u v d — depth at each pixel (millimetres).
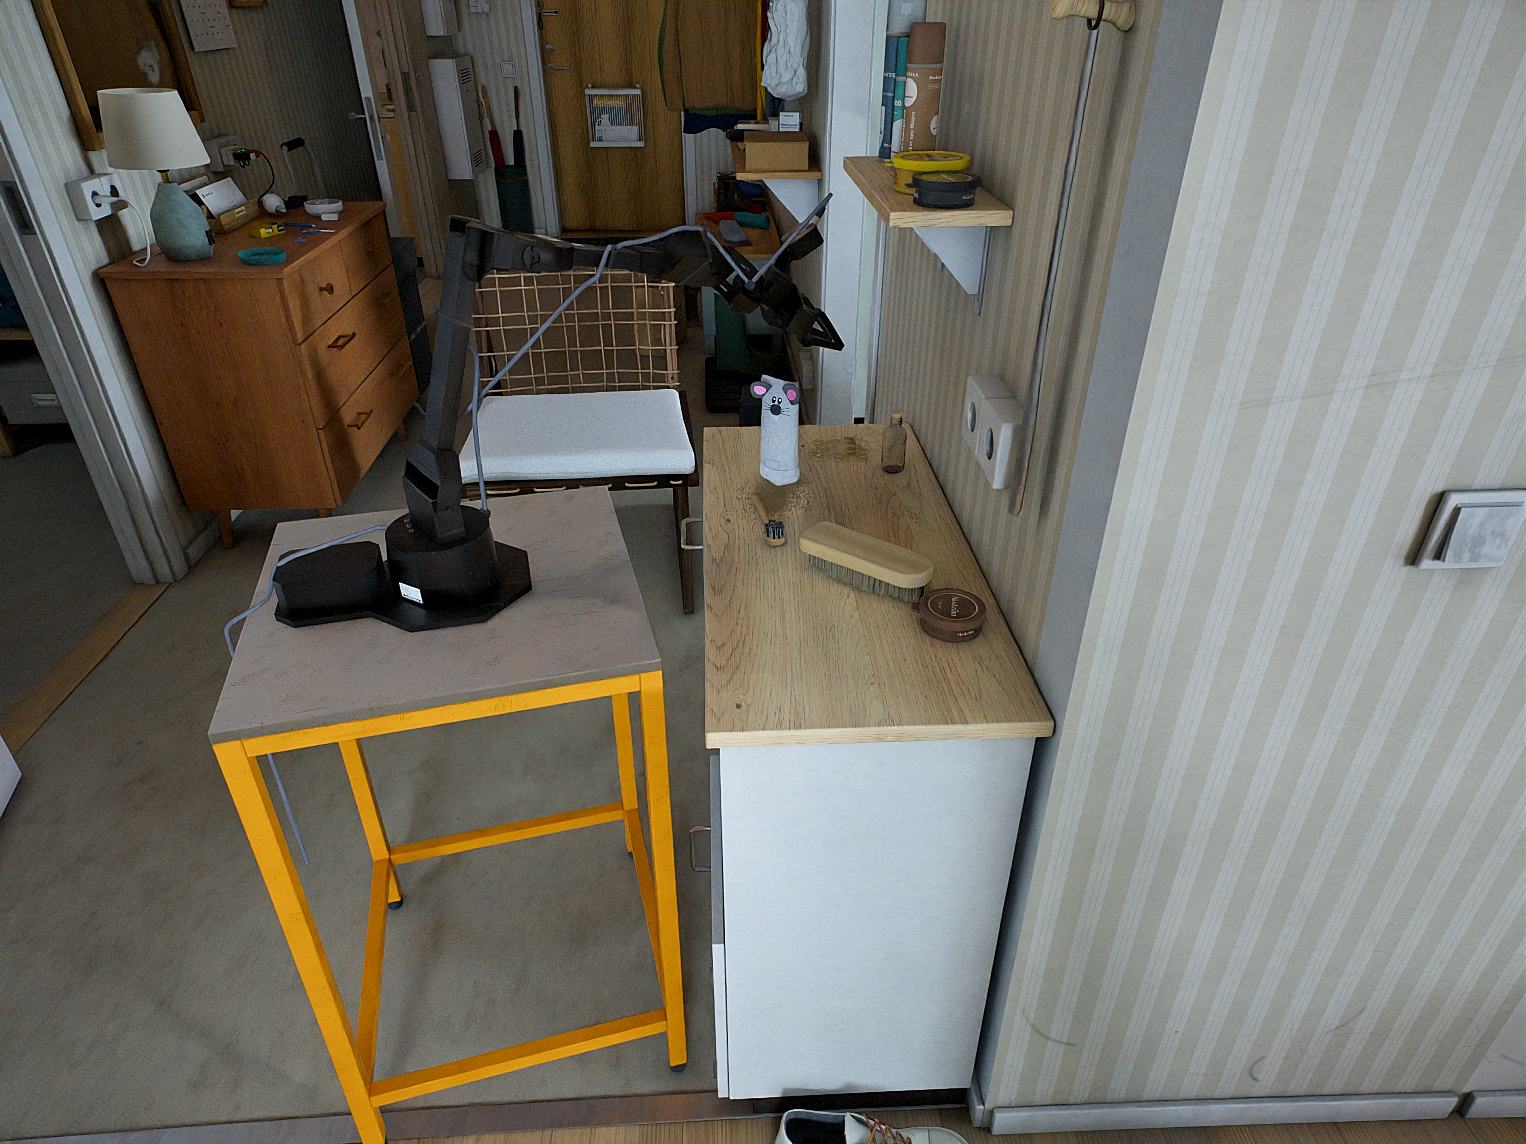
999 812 1132
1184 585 940
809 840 1140
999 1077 1361
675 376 2713
